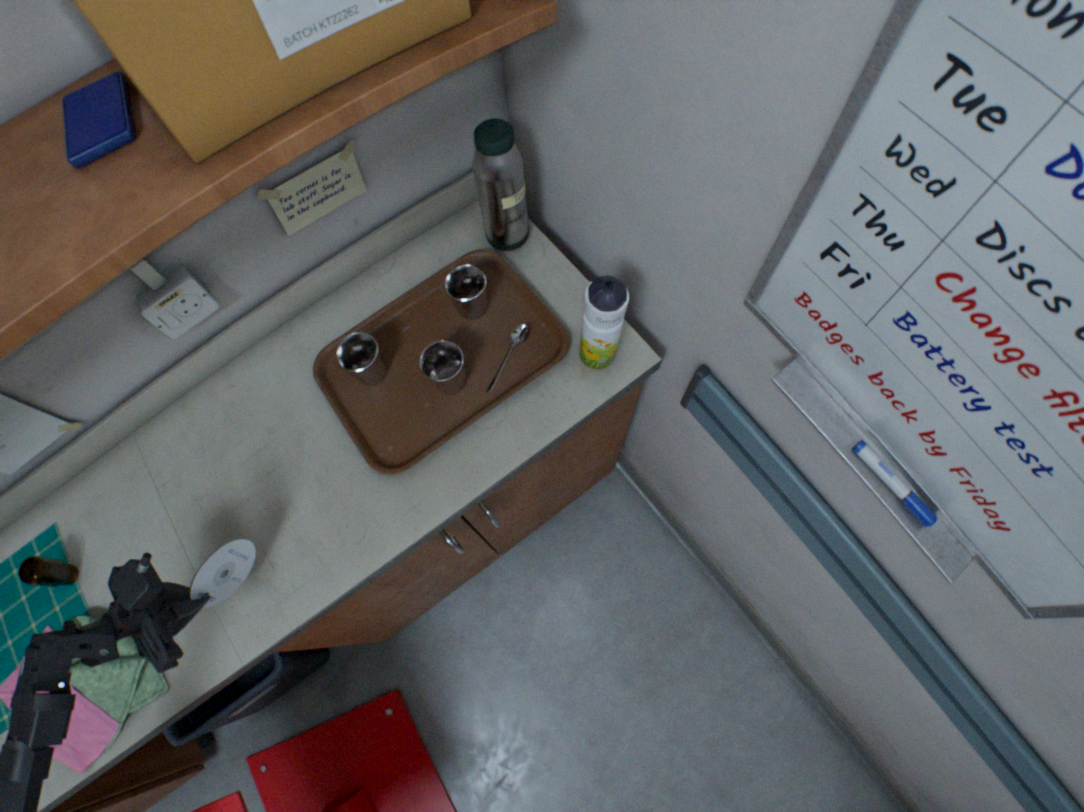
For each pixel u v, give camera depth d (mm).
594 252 1061
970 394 497
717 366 932
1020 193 350
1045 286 372
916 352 530
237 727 1563
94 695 757
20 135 483
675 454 1361
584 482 1562
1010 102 320
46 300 411
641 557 1734
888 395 603
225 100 423
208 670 808
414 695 1602
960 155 373
